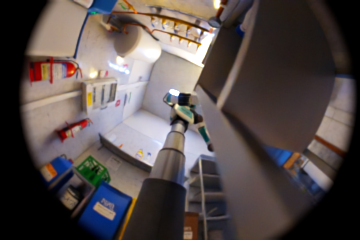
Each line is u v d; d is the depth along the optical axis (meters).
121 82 1.496
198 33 0.708
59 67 0.255
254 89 0.108
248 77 0.105
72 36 0.144
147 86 2.876
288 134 0.127
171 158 0.310
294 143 0.136
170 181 0.204
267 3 0.071
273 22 0.080
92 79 0.788
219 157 0.067
